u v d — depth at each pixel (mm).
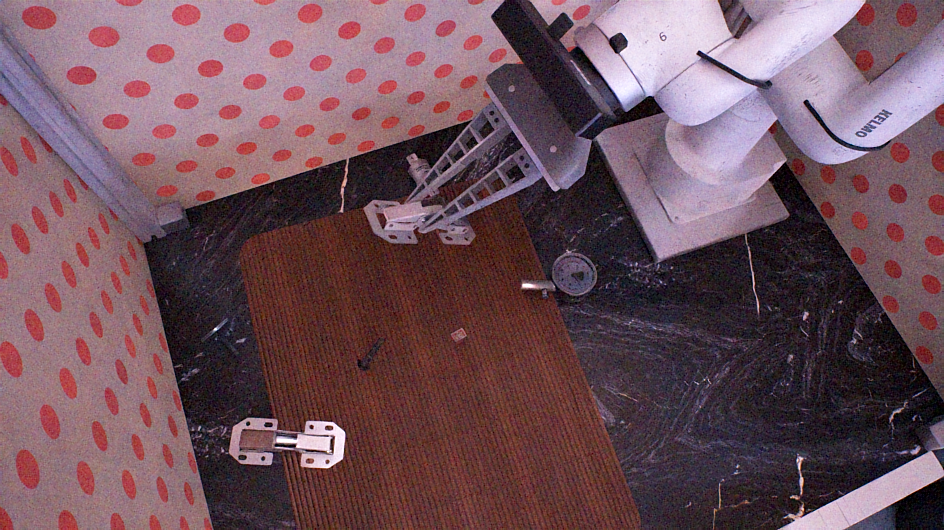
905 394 765
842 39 732
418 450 707
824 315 800
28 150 533
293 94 698
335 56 671
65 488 404
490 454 709
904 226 737
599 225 832
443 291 781
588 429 725
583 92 452
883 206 756
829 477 722
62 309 494
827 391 761
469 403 730
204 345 744
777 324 792
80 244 578
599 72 502
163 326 750
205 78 627
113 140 653
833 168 810
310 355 742
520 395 736
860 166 769
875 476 725
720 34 484
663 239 812
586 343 769
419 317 767
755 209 837
